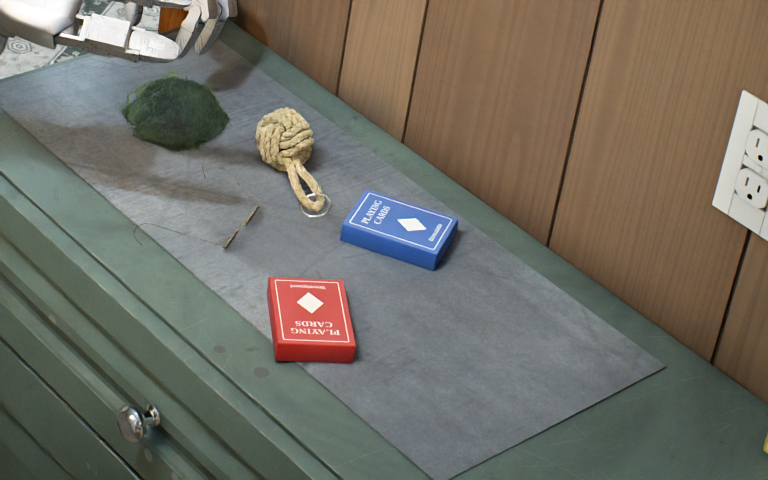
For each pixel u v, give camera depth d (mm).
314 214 1868
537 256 1858
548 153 1849
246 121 1997
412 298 1772
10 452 1944
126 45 1692
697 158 1709
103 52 1701
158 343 1686
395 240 1814
